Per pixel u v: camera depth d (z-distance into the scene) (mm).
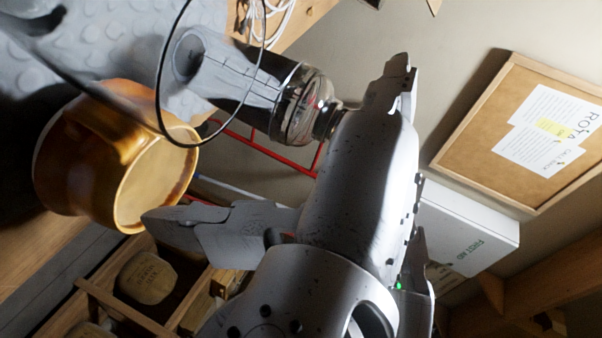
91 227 1681
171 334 1684
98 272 1803
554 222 1246
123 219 274
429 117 1179
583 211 1165
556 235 1281
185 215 163
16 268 278
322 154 1537
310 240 124
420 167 1344
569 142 1013
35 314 1593
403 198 135
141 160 324
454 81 1057
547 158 1075
